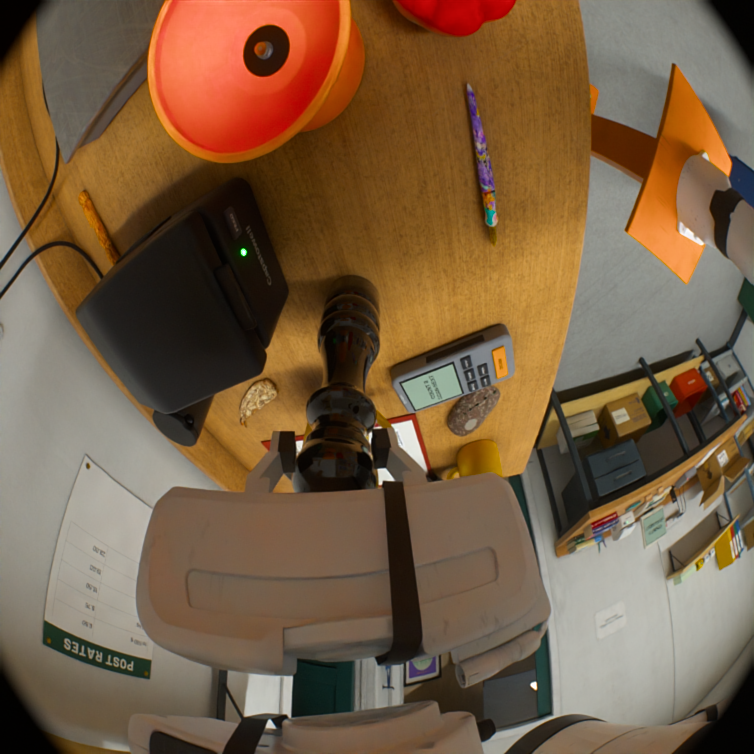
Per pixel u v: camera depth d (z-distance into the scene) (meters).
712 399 1.458
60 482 0.186
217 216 0.168
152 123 0.160
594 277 1.194
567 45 0.117
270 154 0.204
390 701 1.258
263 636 0.070
